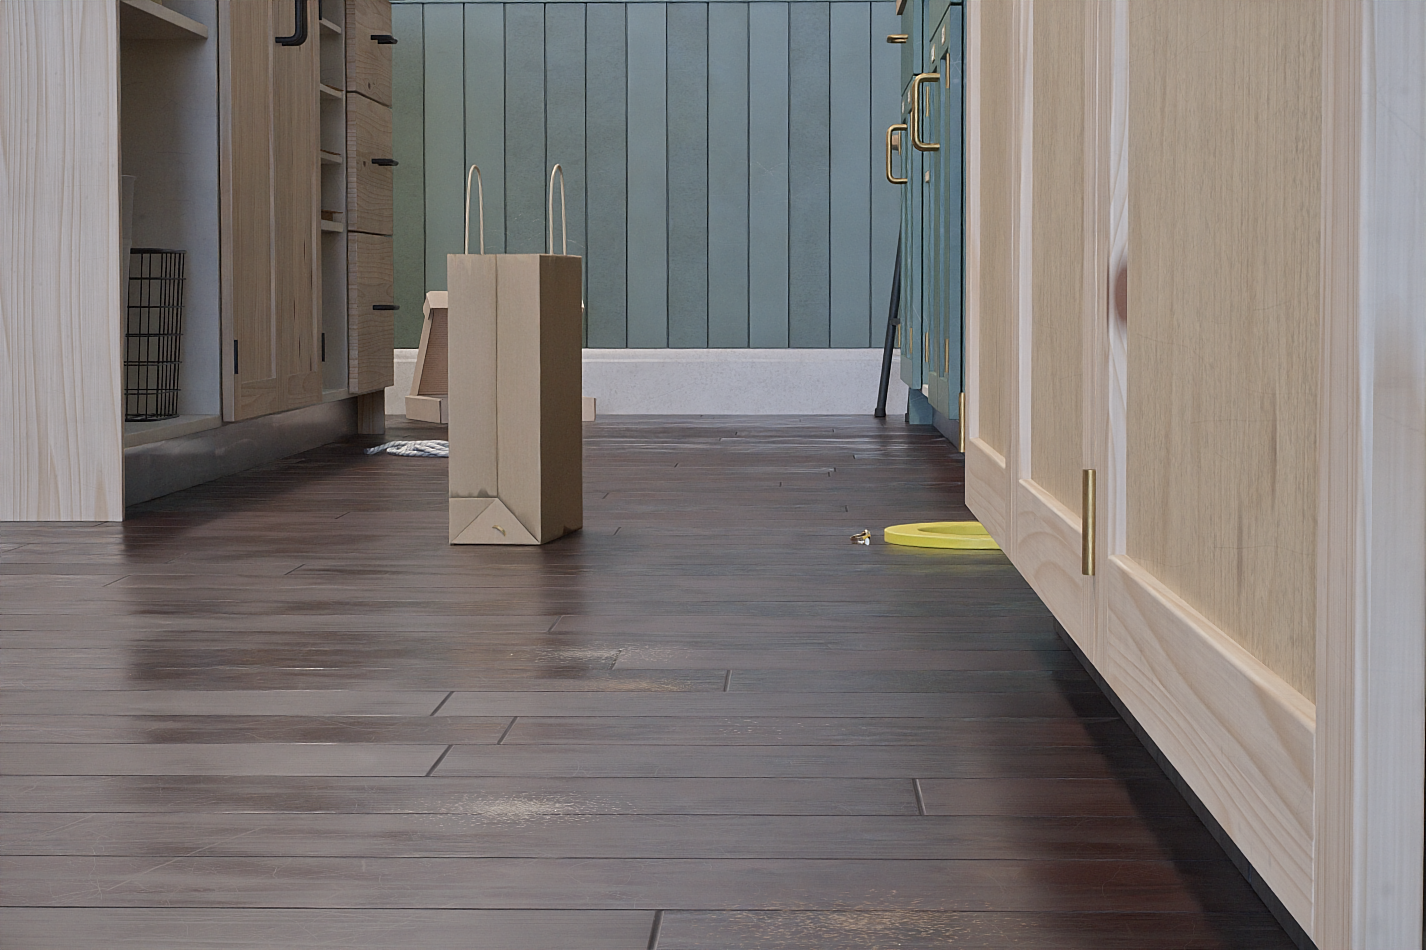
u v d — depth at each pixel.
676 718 2.013
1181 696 1.106
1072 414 1.635
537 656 2.359
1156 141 1.251
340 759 1.837
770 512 3.914
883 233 7.094
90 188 3.745
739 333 7.117
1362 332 0.755
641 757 1.844
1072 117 1.636
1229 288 1.039
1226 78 1.046
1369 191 0.753
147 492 4.143
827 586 2.922
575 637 2.489
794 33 7.073
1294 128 0.903
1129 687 1.280
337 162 5.563
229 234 4.394
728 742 1.905
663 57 7.085
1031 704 2.080
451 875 1.470
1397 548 0.758
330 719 2.010
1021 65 1.915
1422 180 0.752
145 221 4.385
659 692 2.145
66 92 3.739
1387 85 0.751
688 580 2.985
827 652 2.383
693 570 3.093
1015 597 2.814
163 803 1.679
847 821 1.619
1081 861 1.504
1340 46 0.782
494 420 3.414
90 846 1.548
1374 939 0.763
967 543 3.345
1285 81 0.919
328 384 5.636
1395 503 0.757
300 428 5.414
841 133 7.083
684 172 7.099
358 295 5.648
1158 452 1.244
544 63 7.095
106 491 3.766
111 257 3.749
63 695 2.132
